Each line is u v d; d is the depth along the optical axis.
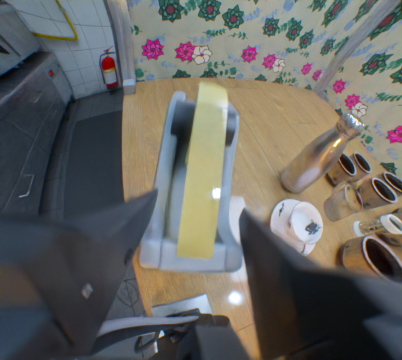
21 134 0.744
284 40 0.451
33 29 1.017
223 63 0.512
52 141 1.061
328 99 0.677
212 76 0.552
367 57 0.475
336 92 0.617
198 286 0.224
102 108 1.578
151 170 0.318
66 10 0.985
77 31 1.083
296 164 0.294
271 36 0.433
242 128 0.425
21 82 0.795
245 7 0.339
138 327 0.078
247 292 0.226
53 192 1.016
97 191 1.097
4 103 0.681
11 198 0.636
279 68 0.572
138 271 0.222
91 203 1.041
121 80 1.719
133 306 0.761
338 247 0.284
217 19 0.359
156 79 0.499
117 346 0.634
